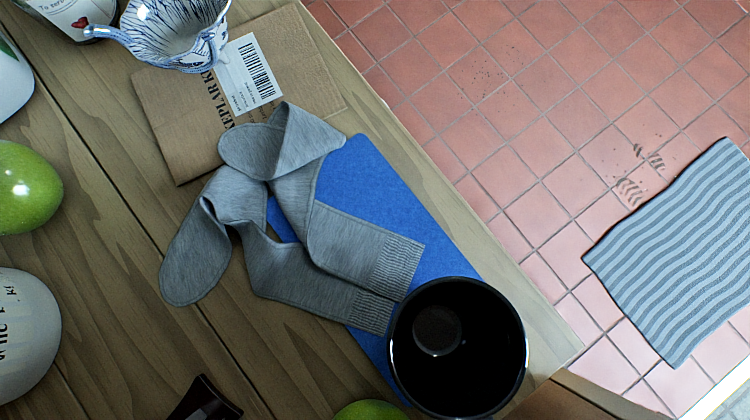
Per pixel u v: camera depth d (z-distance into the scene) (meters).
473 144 1.287
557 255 1.231
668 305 1.201
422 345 0.350
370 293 0.363
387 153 0.391
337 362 0.360
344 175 0.383
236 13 0.414
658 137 1.290
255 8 0.415
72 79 0.403
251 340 0.363
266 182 0.386
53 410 0.354
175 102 0.395
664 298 1.204
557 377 0.416
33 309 0.336
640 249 1.228
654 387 1.170
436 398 0.275
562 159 1.279
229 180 0.362
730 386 1.168
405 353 0.321
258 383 0.357
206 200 0.346
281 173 0.368
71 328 0.365
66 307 0.368
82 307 0.368
